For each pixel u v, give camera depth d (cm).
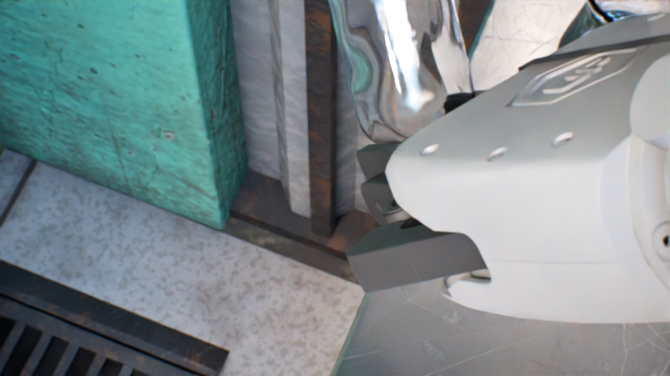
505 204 35.7
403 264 40.4
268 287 152.2
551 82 40.3
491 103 40.8
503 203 35.8
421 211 39.5
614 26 43.4
